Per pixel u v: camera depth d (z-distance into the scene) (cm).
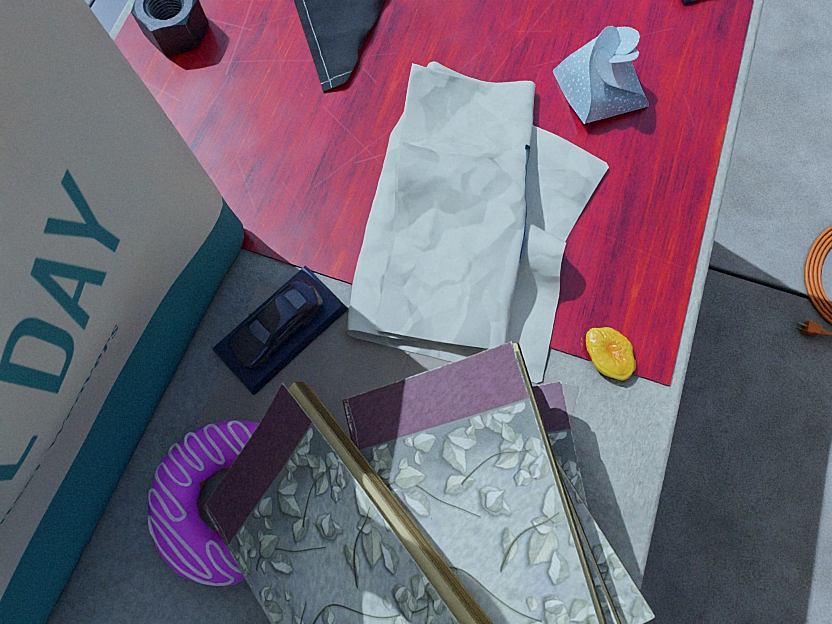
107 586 40.9
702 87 52.1
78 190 26.9
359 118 51.0
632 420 44.3
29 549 35.9
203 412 44.2
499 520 30.8
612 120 51.2
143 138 30.2
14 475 27.7
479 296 44.1
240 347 43.1
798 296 142.2
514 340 45.3
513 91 50.6
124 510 42.3
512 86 50.8
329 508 32.3
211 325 46.1
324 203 48.8
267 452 35.3
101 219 29.0
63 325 27.7
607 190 49.3
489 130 49.9
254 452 35.9
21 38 21.4
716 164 50.1
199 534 38.9
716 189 49.7
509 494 30.8
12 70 21.4
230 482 36.8
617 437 44.0
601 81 48.4
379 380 45.0
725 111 51.5
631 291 46.9
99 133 27.1
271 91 51.7
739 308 141.1
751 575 124.9
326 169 49.7
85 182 27.2
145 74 52.1
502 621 30.1
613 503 42.7
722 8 54.5
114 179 29.1
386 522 29.9
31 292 24.9
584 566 29.4
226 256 45.2
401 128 49.1
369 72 52.3
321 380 45.0
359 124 50.9
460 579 31.3
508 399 31.5
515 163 46.1
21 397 25.6
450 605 28.6
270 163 49.8
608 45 47.7
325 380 45.0
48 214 25.3
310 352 45.6
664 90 52.0
